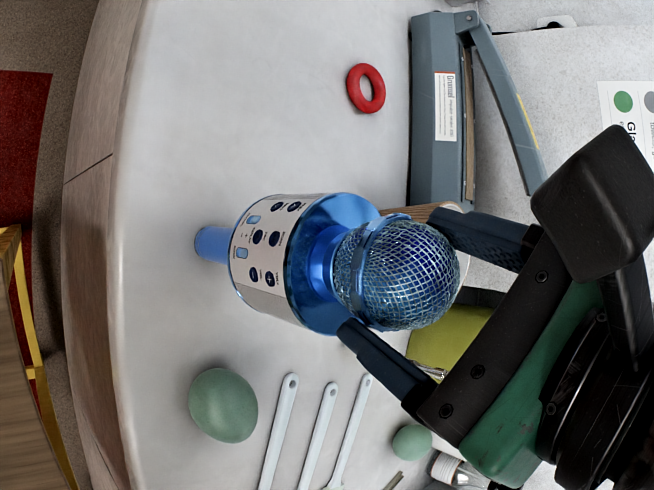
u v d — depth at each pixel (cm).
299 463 42.4
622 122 34.8
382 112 46.4
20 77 88.0
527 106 45.5
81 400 77.7
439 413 10.3
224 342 34.7
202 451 33.6
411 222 16.8
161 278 30.3
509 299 11.1
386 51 46.3
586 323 8.2
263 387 38.0
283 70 36.2
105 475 65.7
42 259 101.6
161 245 30.1
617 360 6.3
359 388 47.6
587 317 8.3
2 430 25.9
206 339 33.5
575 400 7.1
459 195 46.7
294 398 40.9
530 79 44.6
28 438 27.9
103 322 45.8
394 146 48.4
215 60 31.4
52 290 104.4
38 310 101.1
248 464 37.4
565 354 8.0
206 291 33.2
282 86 36.4
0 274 26.7
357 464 50.0
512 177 48.1
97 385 54.5
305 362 41.5
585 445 6.2
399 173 49.4
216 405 28.6
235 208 34.4
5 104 86.3
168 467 31.2
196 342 32.8
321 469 45.1
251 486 37.9
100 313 47.1
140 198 28.6
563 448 7.2
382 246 16.1
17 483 26.0
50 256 103.4
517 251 12.9
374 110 43.4
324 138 40.5
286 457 40.9
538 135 44.6
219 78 31.9
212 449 34.4
